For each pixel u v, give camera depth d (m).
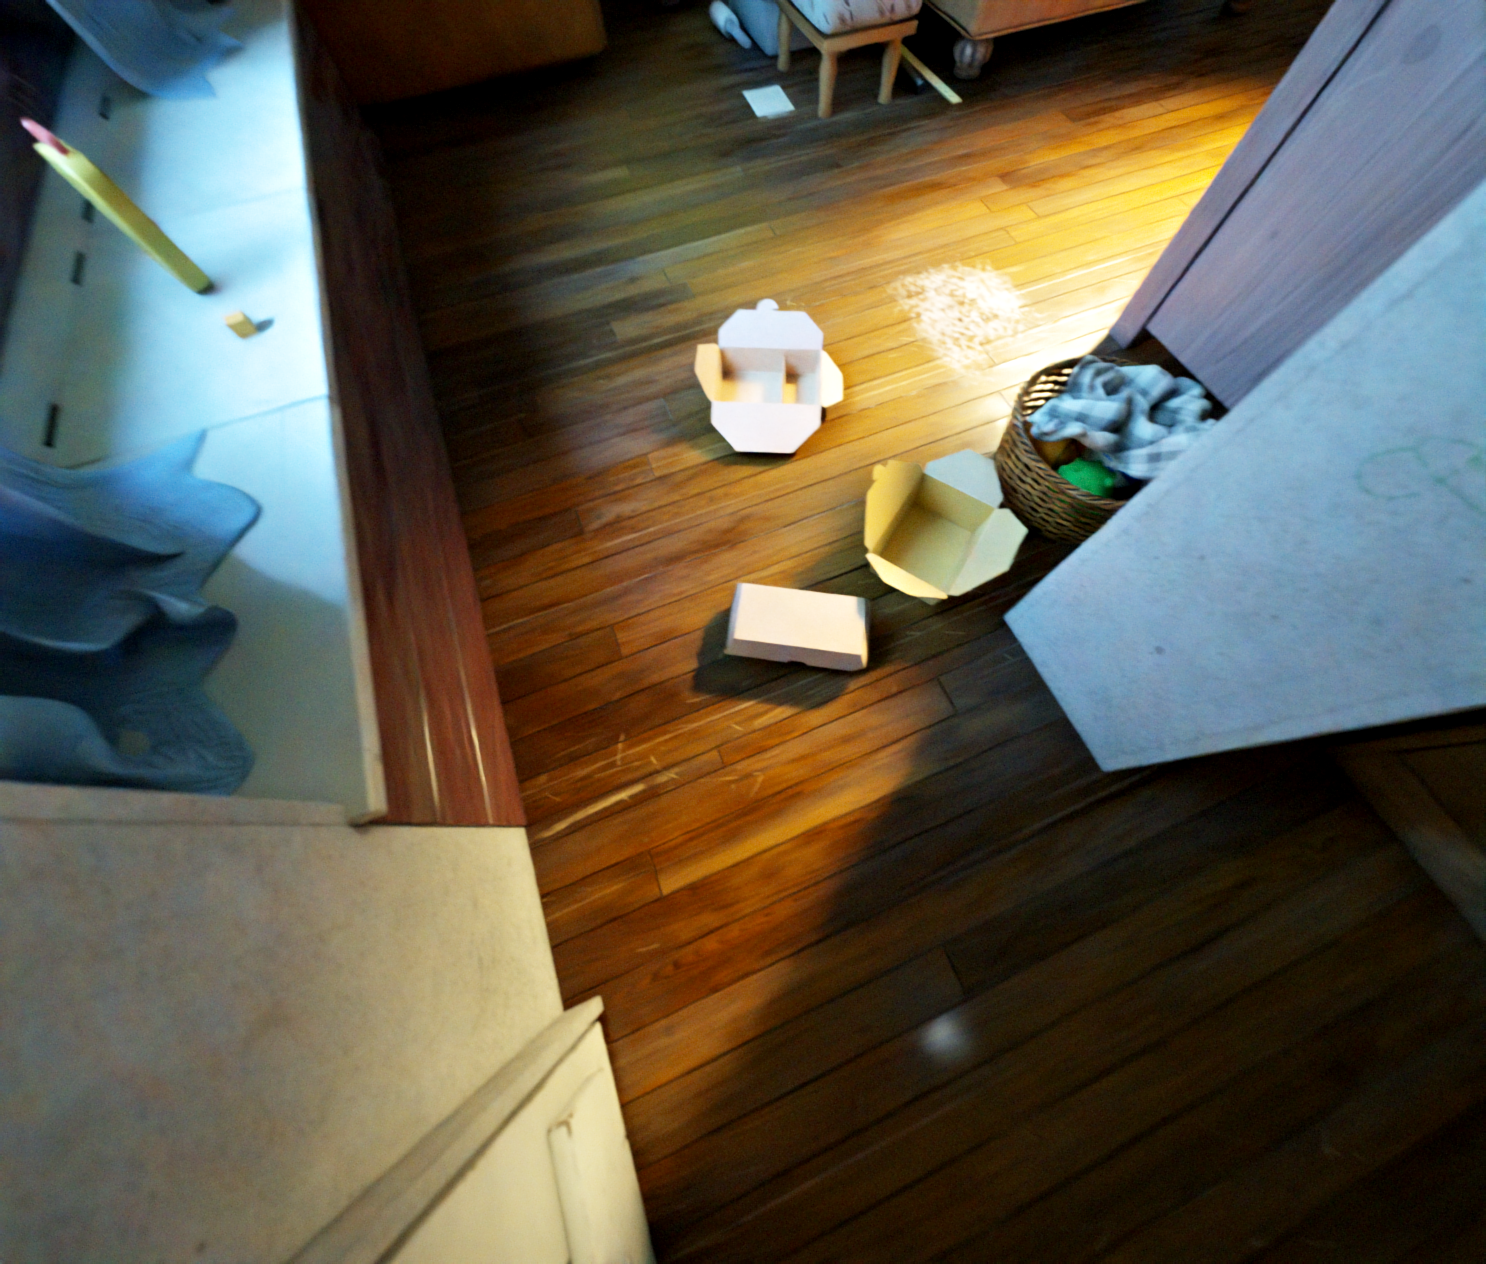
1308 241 0.743
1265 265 0.797
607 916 0.664
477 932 0.517
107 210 0.558
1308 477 0.387
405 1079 0.371
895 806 0.712
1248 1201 0.553
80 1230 0.201
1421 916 0.653
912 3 1.226
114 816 0.261
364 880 0.402
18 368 0.602
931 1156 0.570
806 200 1.249
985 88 1.439
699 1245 0.545
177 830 0.287
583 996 0.631
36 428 0.566
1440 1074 0.592
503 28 1.333
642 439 0.968
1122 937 0.648
